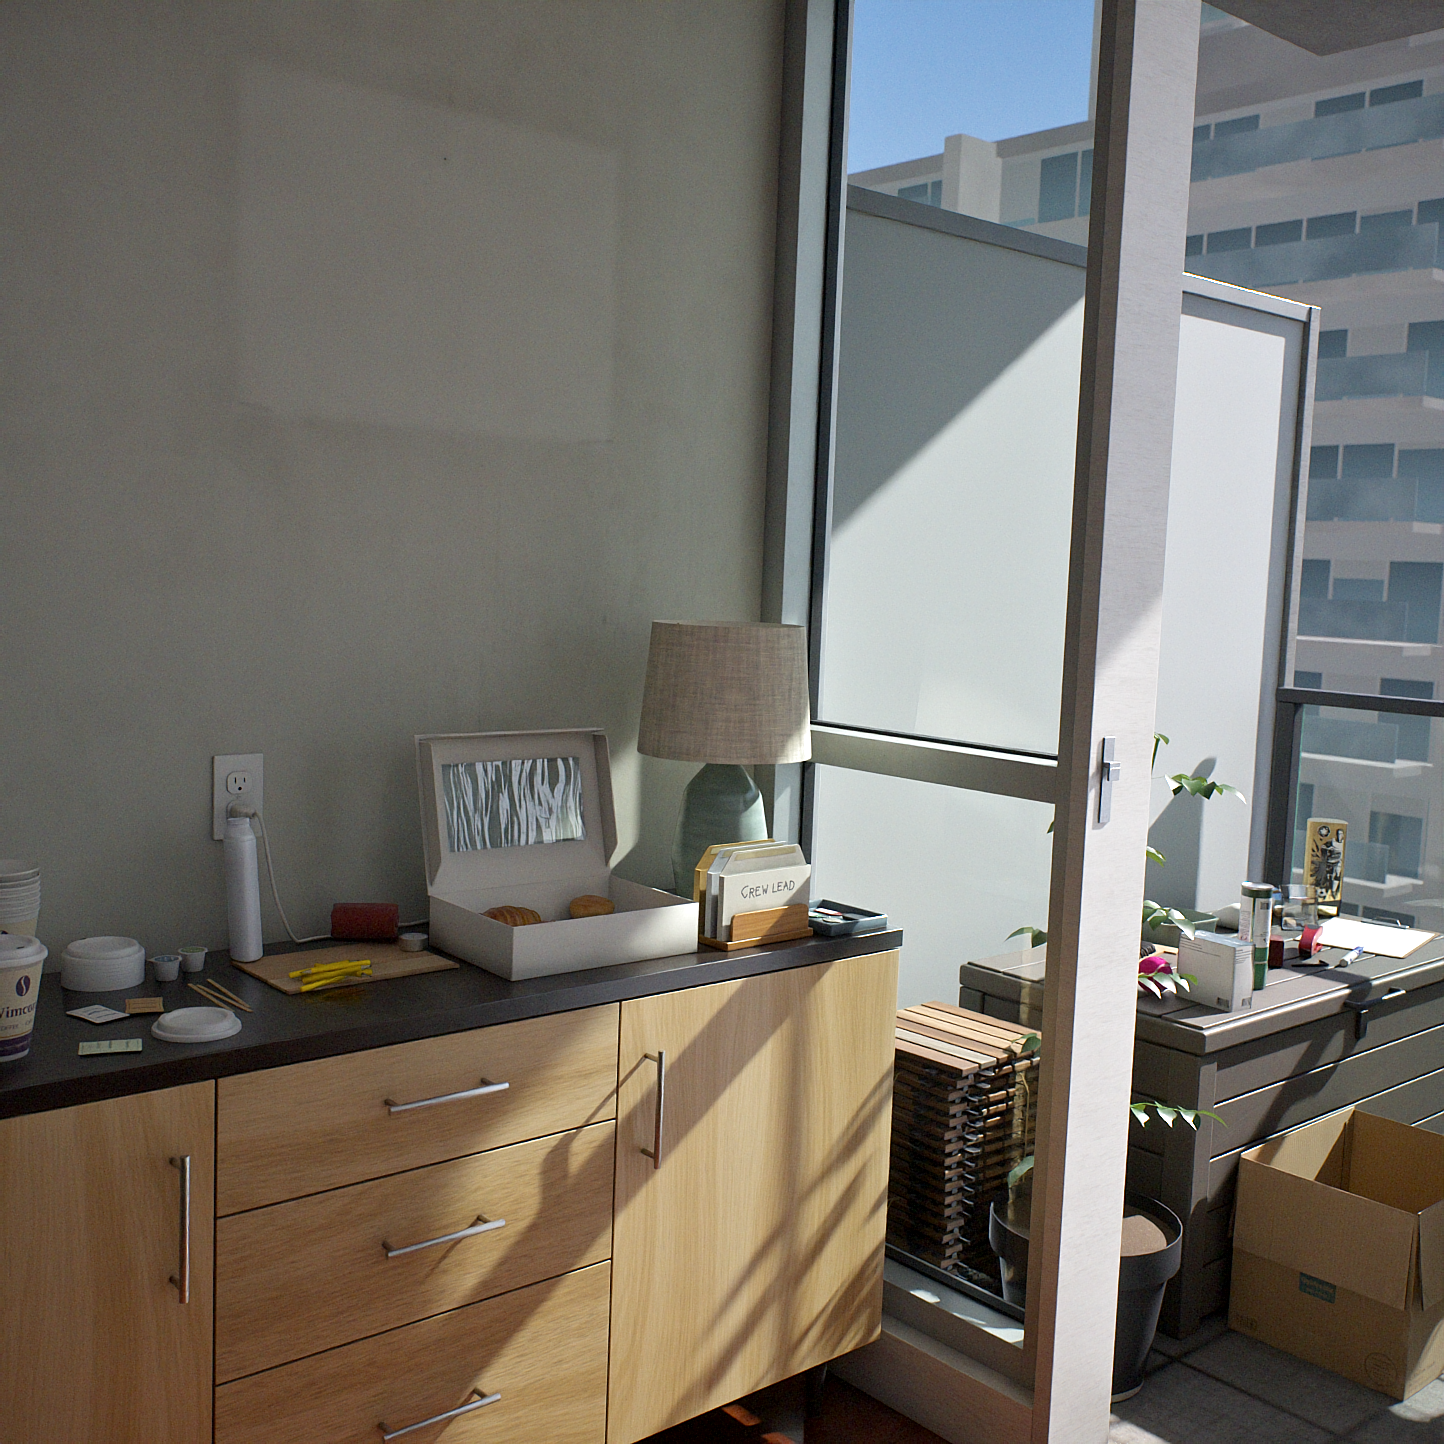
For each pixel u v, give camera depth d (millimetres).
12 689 1925
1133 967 2276
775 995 2217
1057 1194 2224
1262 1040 2833
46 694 1952
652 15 2449
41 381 1913
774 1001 2217
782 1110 2249
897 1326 2505
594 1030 2011
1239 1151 2818
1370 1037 3106
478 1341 1940
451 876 2184
